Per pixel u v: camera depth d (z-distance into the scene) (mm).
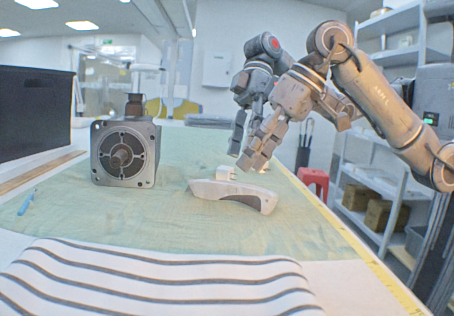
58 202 391
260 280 225
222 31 3368
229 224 391
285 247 334
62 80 721
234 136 506
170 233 347
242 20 3342
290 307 180
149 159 487
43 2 3417
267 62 508
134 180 491
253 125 459
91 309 171
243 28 3367
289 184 615
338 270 284
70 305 169
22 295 156
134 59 6196
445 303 680
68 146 798
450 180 359
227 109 3605
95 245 247
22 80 563
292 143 3739
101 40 6025
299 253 320
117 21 4922
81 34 5978
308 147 3552
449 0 485
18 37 5670
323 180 2270
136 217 381
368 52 4479
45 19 4388
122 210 398
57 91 708
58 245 228
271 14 3332
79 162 633
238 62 3469
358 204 2332
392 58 1948
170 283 220
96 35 6010
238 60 3463
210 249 318
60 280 192
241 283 221
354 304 224
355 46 2309
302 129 3700
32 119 627
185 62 3464
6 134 541
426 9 561
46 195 410
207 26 3346
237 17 3330
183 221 387
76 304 172
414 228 1461
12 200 366
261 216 427
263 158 456
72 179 505
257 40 513
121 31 5813
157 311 185
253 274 231
